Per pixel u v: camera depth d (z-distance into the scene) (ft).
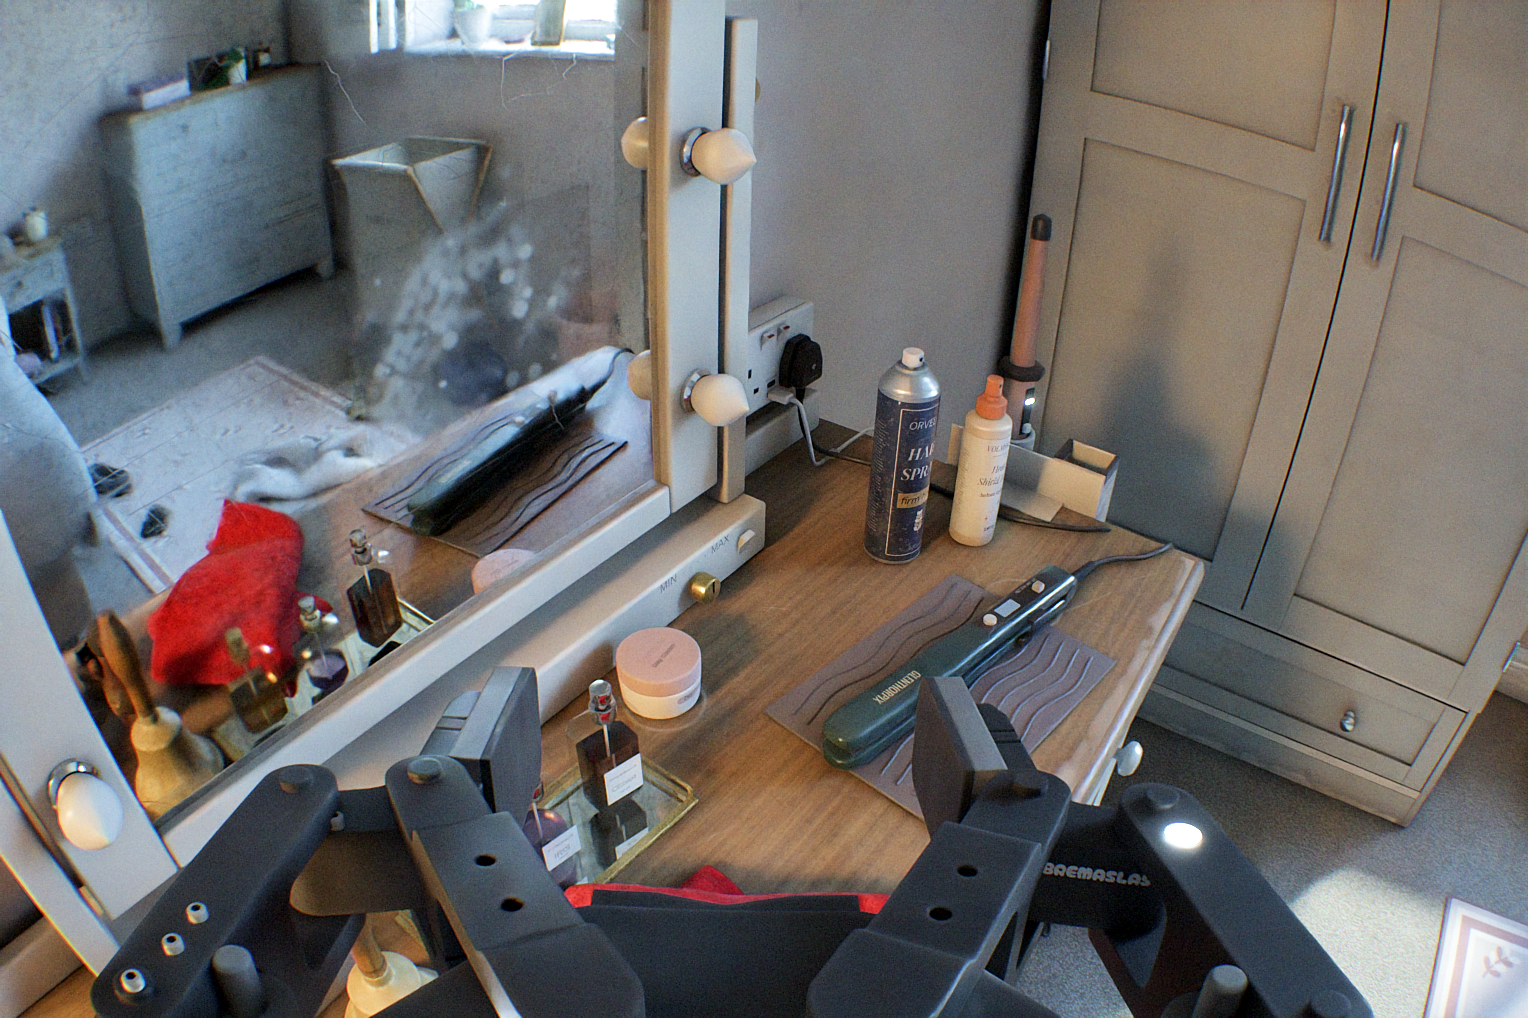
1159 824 0.398
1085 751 2.289
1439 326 3.768
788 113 2.920
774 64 2.762
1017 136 4.532
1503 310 3.522
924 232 4.024
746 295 2.521
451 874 0.318
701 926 0.333
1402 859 4.777
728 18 2.083
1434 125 3.358
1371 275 3.860
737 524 2.747
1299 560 4.715
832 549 2.945
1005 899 0.324
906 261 3.976
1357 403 4.174
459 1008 0.275
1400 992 3.999
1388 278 3.813
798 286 3.345
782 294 3.278
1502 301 3.508
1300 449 4.462
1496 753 5.448
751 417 3.391
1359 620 4.647
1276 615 4.930
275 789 0.381
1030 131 4.654
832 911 0.348
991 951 0.314
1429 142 3.412
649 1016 0.280
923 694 0.562
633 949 0.317
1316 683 5.038
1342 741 5.047
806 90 2.951
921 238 4.020
